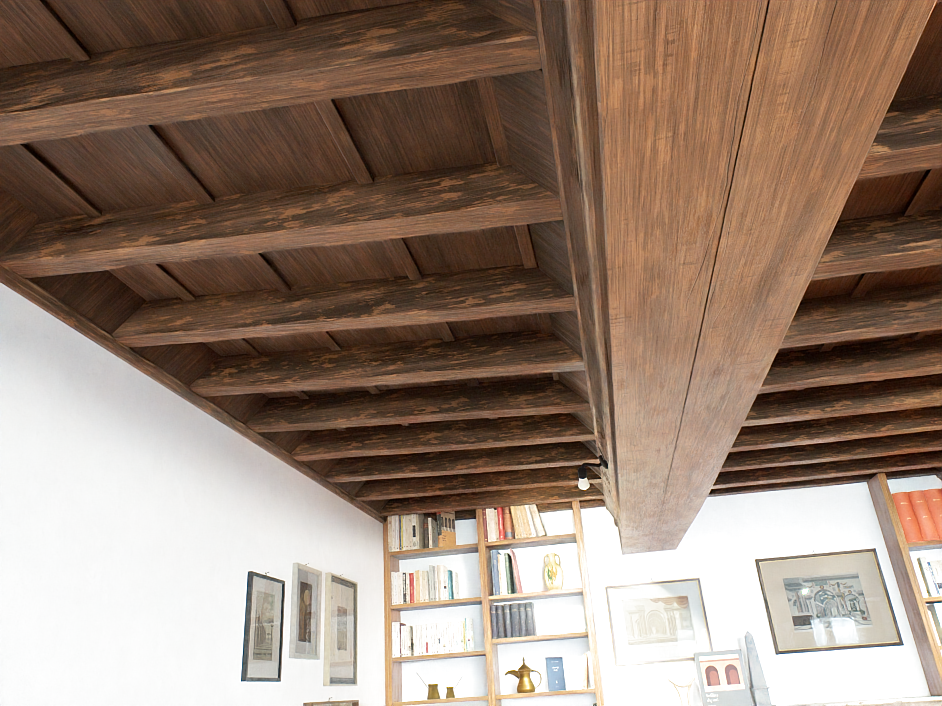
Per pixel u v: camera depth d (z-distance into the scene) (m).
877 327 2.127
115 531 2.066
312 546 3.419
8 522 1.701
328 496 3.707
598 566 4.380
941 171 1.628
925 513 3.944
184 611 2.340
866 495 4.244
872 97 0.842
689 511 3.064
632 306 1.276
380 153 1.550
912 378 2.856
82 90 1.272
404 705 4.088
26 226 1.764
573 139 1.211
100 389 2.088
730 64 0.783
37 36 1.275
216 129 1.488
